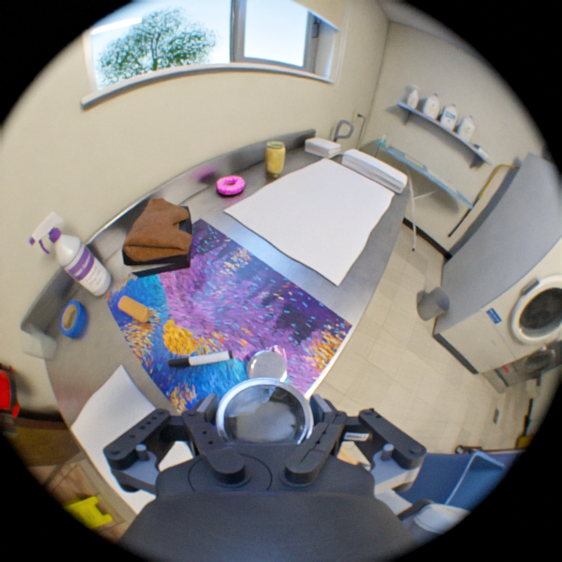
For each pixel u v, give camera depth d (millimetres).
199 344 354
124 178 381
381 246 523
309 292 429
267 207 576
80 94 108
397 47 465
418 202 1696
